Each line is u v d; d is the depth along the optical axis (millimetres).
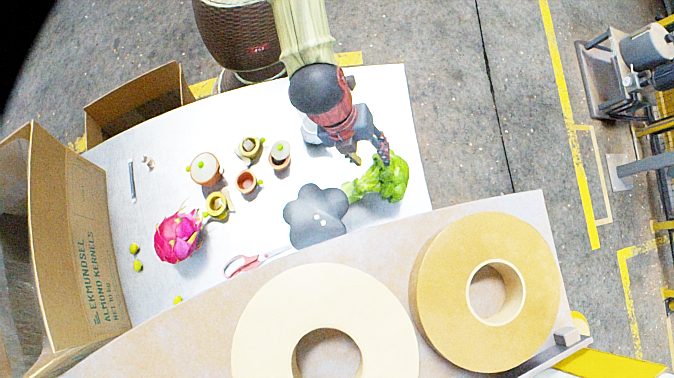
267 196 490
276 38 417
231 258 450
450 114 1451
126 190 205
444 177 1505
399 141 699
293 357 246
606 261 2430
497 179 1725
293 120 489
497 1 1440
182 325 165
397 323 305
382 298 291
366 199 672
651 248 2804
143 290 284
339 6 853
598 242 2348
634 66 1868
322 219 453
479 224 358
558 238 2092
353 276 266
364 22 978
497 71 1578
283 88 444
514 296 429
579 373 466
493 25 1475
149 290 297
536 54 1731
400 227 332
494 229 372
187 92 387
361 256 305
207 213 373
